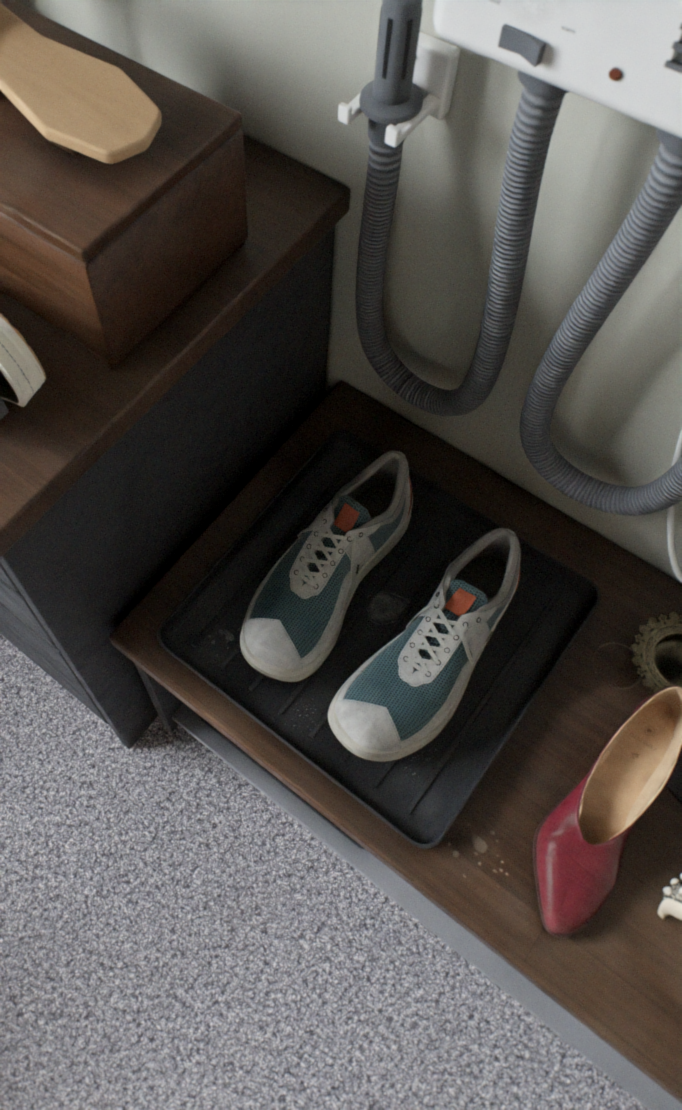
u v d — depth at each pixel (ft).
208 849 4.323
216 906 4.200
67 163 2.368
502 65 2.292
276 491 3.619
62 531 2.735
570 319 2.452
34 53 2.350
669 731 2.851
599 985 2.727
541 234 2.603
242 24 2.772
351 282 3.349
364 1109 3.790
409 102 2.372
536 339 2.928
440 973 4.019
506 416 3.323
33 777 4.532
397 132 2.329
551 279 2.701
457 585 2.987
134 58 3.231
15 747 4.611
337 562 3.110
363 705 2.964
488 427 3.445
